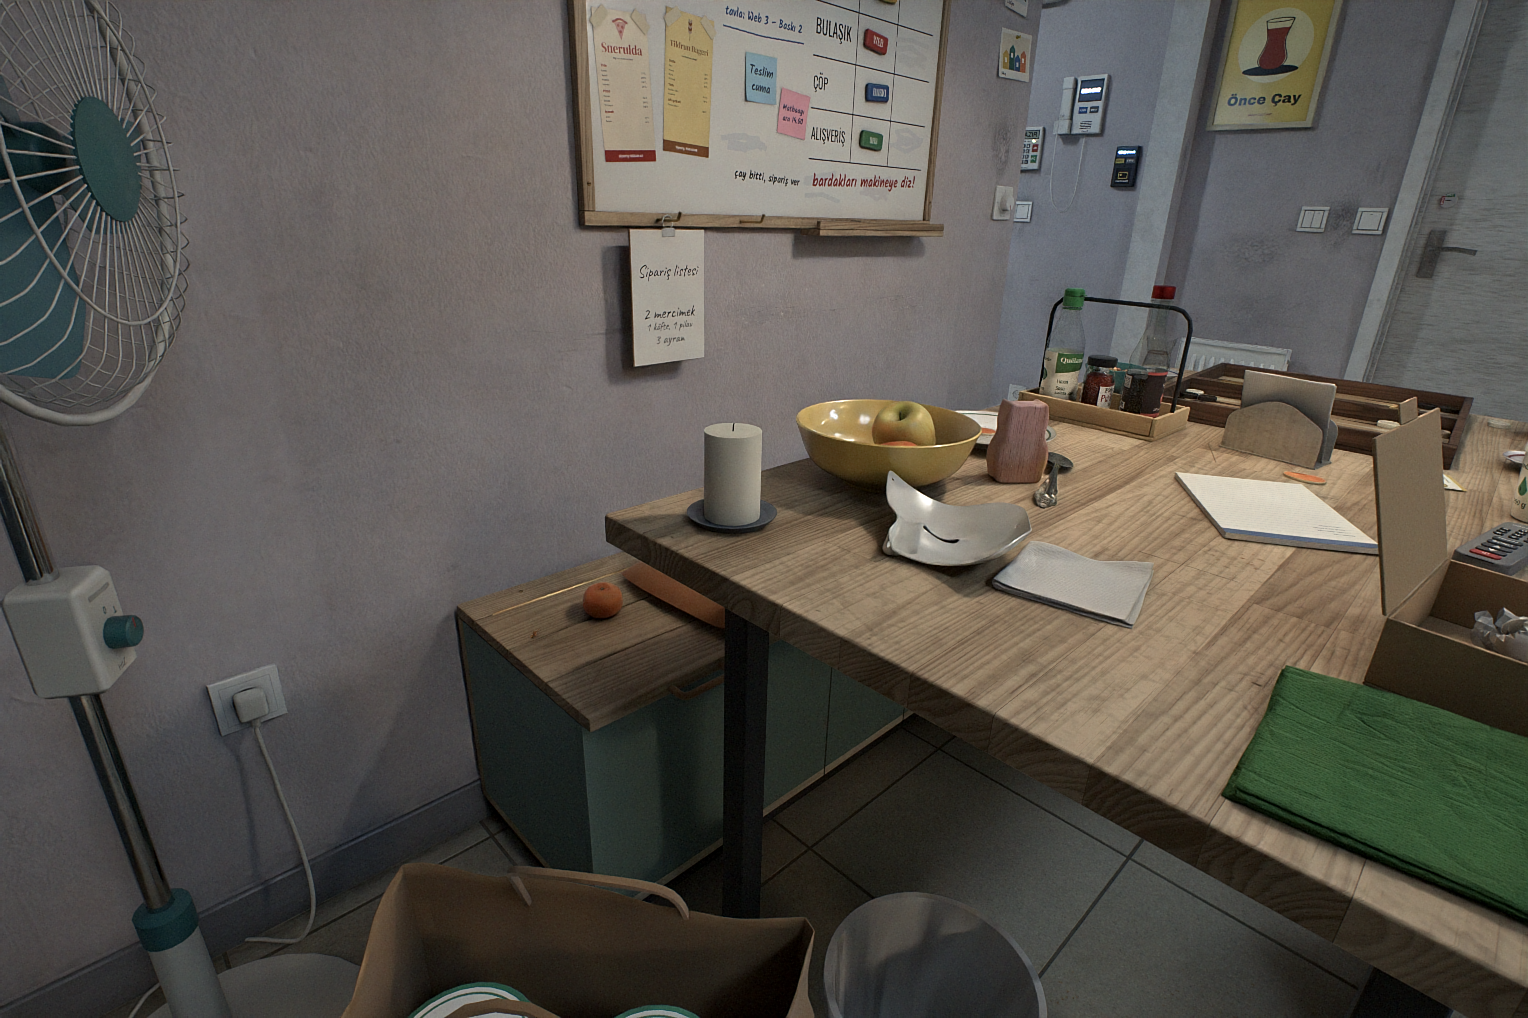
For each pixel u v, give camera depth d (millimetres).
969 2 1699
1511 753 442
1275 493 904
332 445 1040
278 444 994
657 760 1095
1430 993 348
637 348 1287
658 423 1426
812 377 1690
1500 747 446
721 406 1525
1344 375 2625
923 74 1643
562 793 1080
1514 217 2281
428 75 992
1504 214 2295
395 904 428
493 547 1258
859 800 1460
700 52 1248
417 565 1175
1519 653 532
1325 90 2476
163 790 1013
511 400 1206
